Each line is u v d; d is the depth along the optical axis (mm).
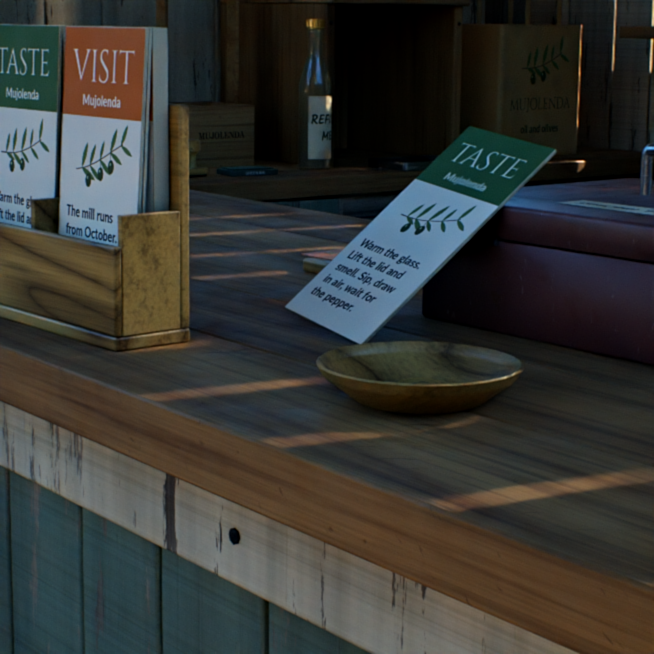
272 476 828
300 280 1350
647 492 753
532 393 950
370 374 959
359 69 3422
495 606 699
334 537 790
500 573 694
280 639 904
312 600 848
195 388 953
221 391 946
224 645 951
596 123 3611
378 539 762
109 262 1044
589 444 837
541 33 3288
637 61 3495
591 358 1051
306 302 1145
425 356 977
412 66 3283
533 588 679
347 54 3444
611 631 645
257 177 2832
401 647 791
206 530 927
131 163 1058
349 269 1147
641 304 1029
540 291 1095
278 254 1497
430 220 1139
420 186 1177
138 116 1049
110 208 1080
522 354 1061
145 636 1026
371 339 1105
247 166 2903
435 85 3233
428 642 774
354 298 1118
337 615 832
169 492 956
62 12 3090
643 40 3475
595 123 3614
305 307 1141
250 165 3054
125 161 1064
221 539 915
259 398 929
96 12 3134
